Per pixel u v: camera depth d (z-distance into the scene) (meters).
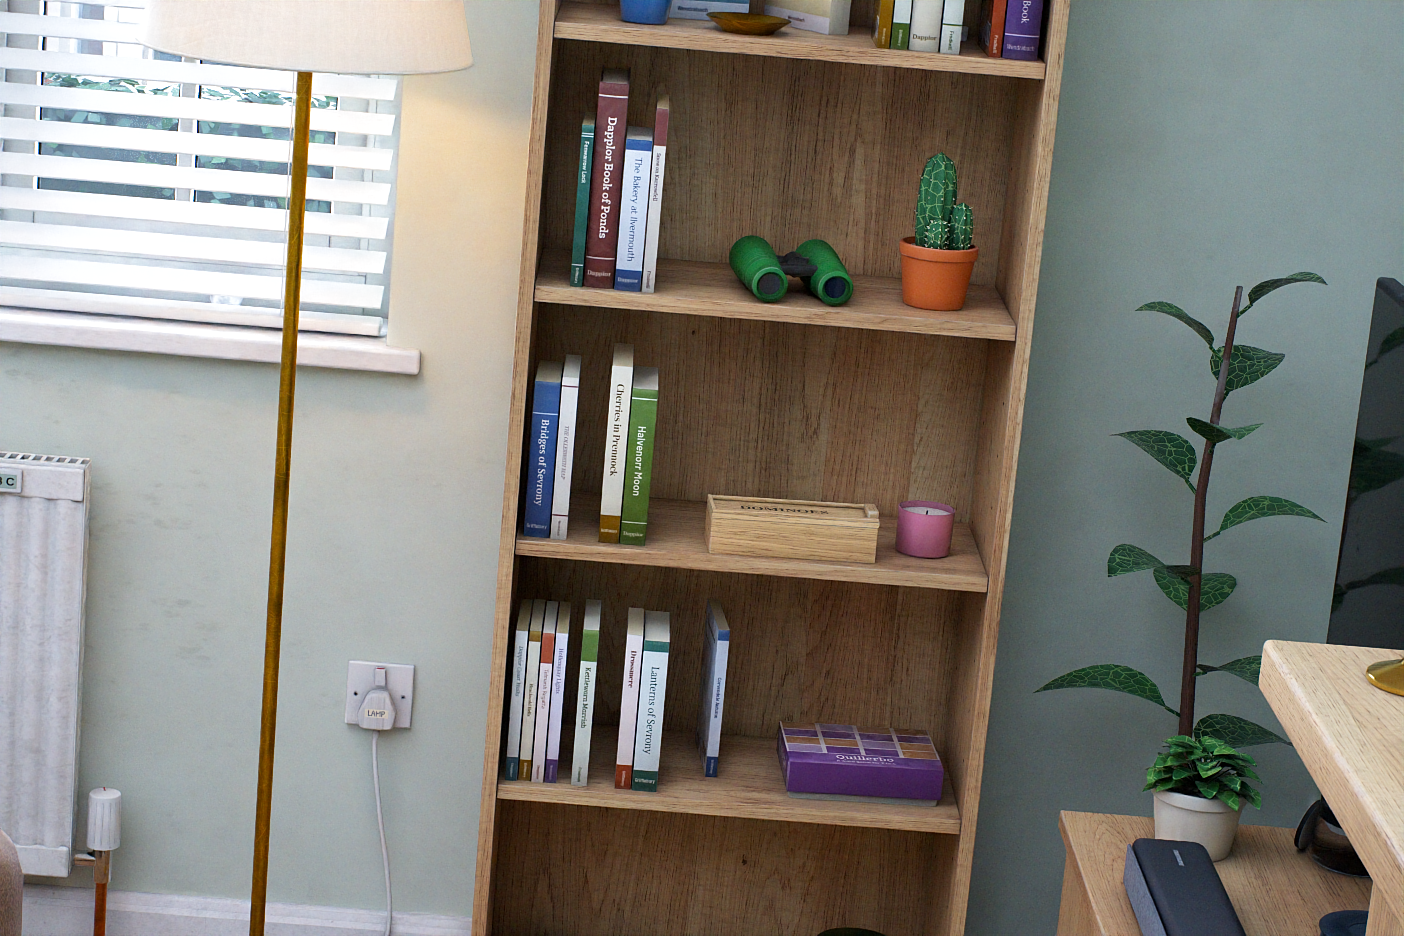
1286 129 3.889
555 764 3.789
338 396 3.958
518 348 3.639
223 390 3.954
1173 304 3.941
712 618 3.886
